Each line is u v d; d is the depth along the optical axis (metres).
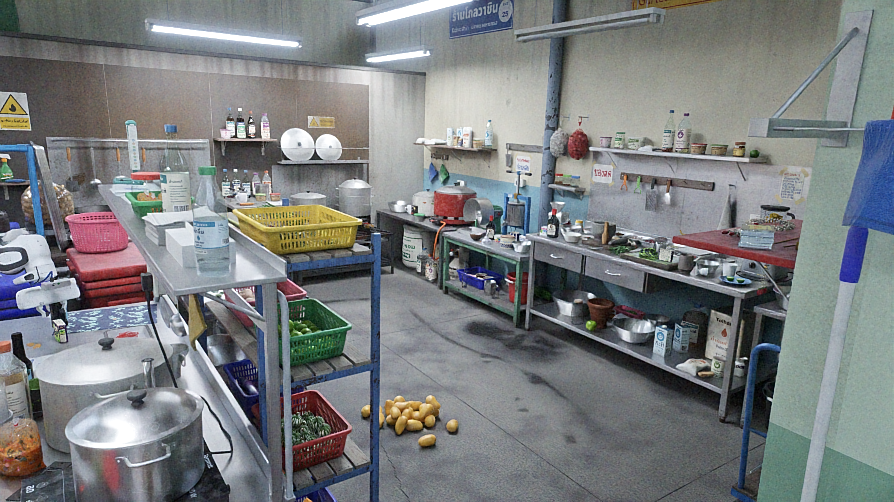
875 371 1.048
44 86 4.860
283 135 6.022
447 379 3.826
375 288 1.879
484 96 5.997
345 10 7.665
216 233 1.171
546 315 4.559
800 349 1.147
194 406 1.320
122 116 5.208
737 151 3.706
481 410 3.434
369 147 6.641
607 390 3.754
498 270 6.088
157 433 1.210
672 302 4.375
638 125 4.471
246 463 1.506
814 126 0.976
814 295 1.116
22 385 1.571
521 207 5.163
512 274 5.129
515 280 4.946
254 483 1.426
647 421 3.383
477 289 5.405
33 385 1.745
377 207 6.857
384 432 3.160
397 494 2.649
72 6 6.044
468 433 3.179
